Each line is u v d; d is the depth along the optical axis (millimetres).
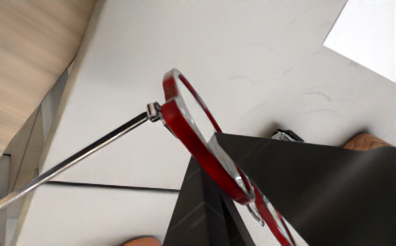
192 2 220
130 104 243
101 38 206
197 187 85
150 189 311
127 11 204
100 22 200
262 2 247
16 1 200
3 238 738
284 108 332
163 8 213
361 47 332
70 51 233
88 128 238
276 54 284
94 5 223
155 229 344
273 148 74
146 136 267
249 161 77
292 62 299
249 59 273
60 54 231
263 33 264
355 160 53
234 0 235
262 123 329
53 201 260
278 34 272
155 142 276
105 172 269
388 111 442
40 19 212
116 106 238
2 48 211
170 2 213
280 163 68
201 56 248
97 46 207
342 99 372
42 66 230
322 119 376
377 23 323
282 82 308
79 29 228
